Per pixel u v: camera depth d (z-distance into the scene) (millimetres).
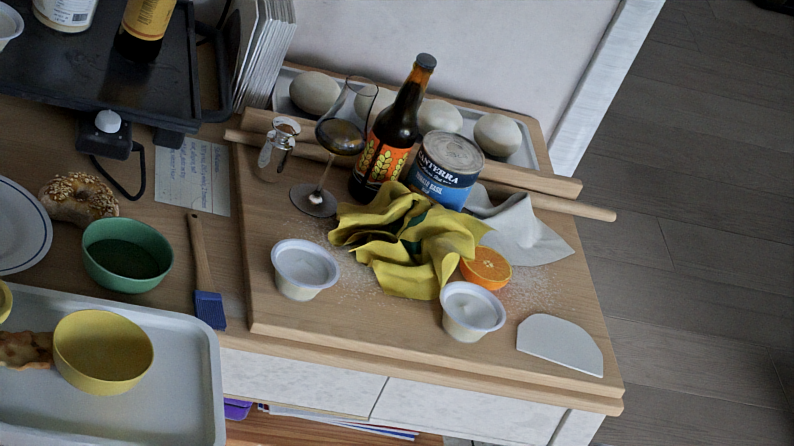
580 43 2750
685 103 4578
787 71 4910
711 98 4646
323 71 2703
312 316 2243
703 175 4344
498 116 2687
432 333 2300
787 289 4097
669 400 3638
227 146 2476
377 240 2355
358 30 2685
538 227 2546
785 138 4624
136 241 2220
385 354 2257
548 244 2535
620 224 4057
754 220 4271
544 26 2722
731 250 4138
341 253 2358
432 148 2414
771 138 4599
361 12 2666
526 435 2393
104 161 2358
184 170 2402
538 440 2402
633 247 4006
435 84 2767
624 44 2741
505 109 2814
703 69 4749
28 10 2439
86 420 1973
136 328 2039
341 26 2677
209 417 2039
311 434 2539
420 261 2346
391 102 2615
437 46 2721
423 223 2332
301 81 2584
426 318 2319
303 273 2247
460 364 2285
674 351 3768
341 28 2679
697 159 4391
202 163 2428
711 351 3815
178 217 2325
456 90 2779
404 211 2358
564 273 2500
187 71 2462
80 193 2261
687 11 4970
